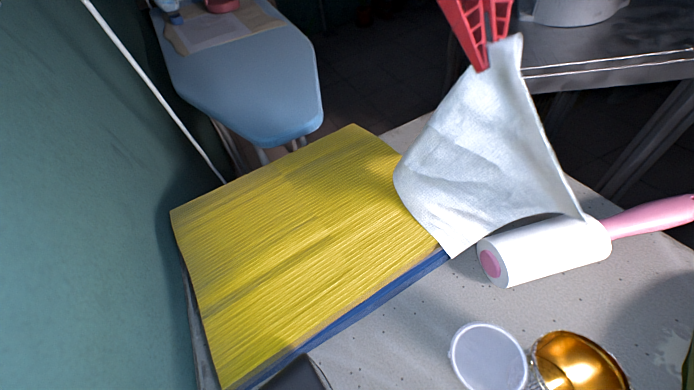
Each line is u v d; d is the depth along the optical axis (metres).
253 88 0.639
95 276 0.243
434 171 0.278
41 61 0.332
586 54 0.551
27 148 0.244
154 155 0.521
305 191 0.349
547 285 0.320
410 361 0.291
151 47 1.110
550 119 1.026
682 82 0.591
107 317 0.234
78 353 0.198
